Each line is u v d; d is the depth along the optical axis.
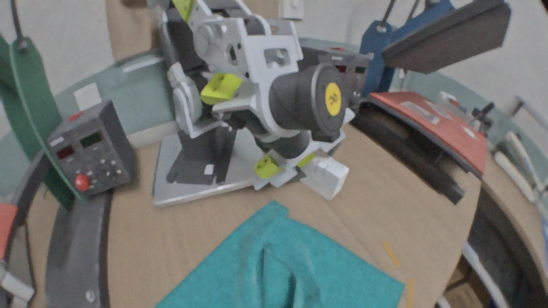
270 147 0.239
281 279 0.213
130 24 0.260
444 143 0.276
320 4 0.435
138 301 0.175
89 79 0.285
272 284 0.209
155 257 0.238
